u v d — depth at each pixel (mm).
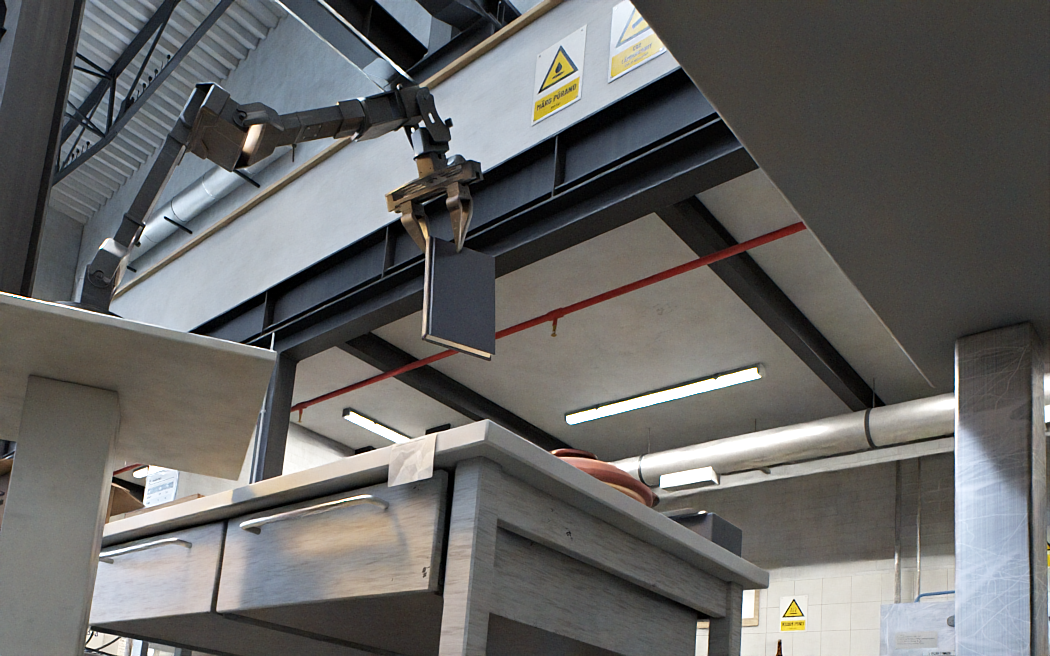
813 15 342
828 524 6544
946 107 378
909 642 4985
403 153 5267
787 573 6695
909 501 6172
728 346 5589
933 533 6024
